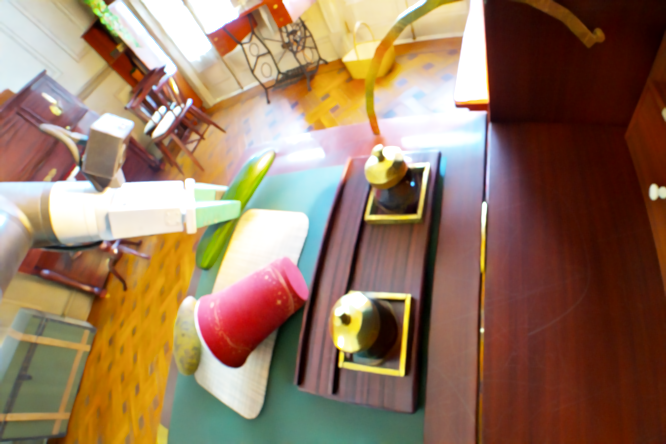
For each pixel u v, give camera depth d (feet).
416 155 0.962
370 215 0.837
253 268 0.852
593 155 1.020
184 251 3.788
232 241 0.912
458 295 0.809
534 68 0.885
